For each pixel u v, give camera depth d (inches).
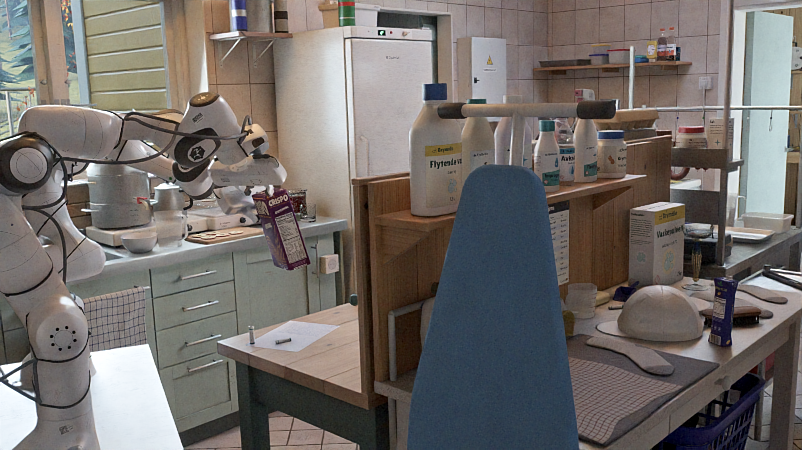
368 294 66.29
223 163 72.83
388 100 154.69
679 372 65.06
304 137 159.42
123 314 115.87
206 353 131.45
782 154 234.06
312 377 72.33
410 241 62.02
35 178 56.93
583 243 88.82
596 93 231.01
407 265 66.95
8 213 57.74
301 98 158.30
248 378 82.54
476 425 55.64
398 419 66.82
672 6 211.25
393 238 63.32
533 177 51.95
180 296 126.70
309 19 170.43
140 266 119.87
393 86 155.35
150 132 70.55
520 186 52.46
